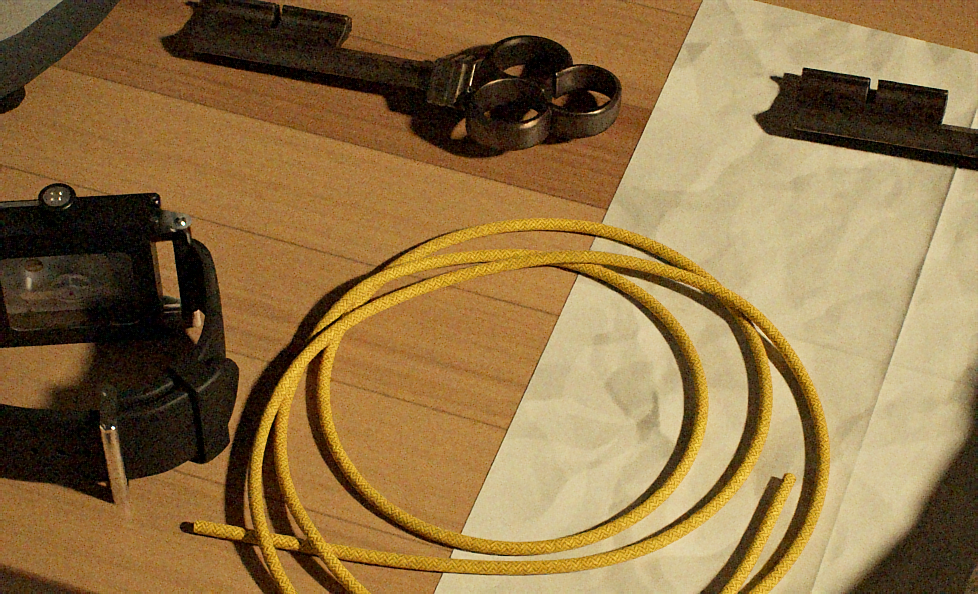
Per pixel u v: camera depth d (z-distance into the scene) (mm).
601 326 738
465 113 774
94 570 686
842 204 767
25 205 708
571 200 769
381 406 721
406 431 715
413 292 743
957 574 684
